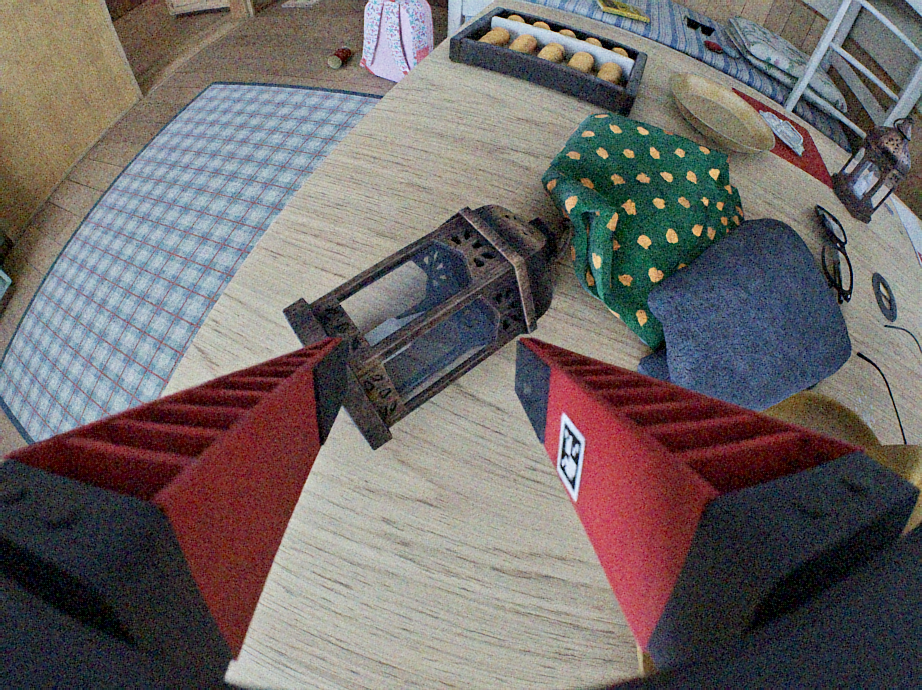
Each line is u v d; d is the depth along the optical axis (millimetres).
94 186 1333
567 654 171
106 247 1171
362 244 278
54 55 940
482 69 391
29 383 914
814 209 343
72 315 1041
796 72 1143
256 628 168
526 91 374
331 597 181
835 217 323
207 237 1192
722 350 211
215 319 248
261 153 1374
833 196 364
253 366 81
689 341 210
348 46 1785
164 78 1743
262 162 1350
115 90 1437
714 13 1606
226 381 71
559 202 246
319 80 1619
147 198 1277
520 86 378
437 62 394
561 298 266
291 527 197
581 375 85
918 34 546
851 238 332
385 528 201
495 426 228
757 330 211
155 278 1118
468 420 229
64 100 1148
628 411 59
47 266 1136
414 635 175
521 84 380
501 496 211
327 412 93
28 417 862
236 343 241
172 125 1492
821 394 223
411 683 162
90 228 1214
